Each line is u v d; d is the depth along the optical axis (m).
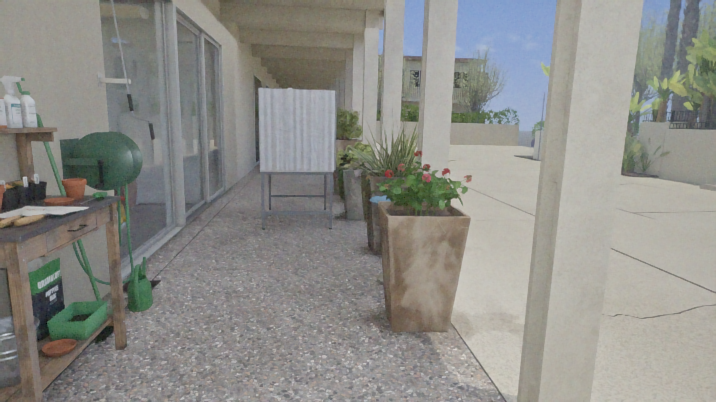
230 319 2.872
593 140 1.652
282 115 4.982
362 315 2.983
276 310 3.026
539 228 1.843
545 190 1.815
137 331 2.680
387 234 2.609
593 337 1.810
